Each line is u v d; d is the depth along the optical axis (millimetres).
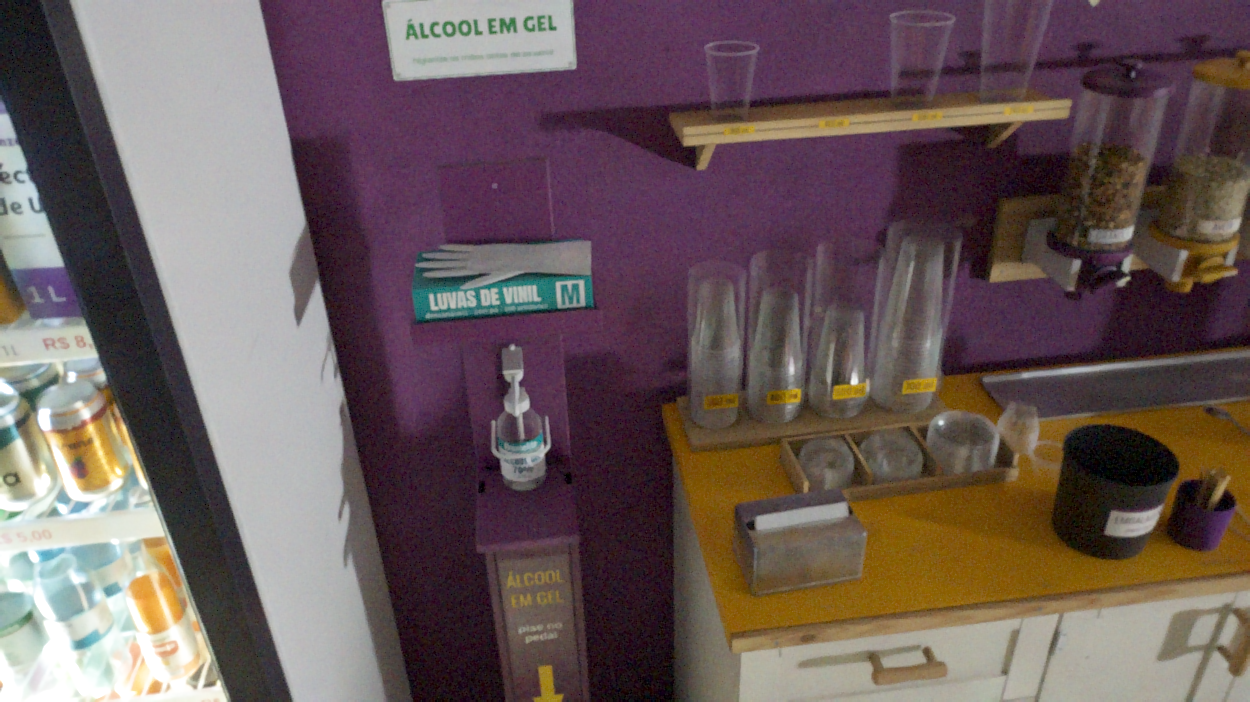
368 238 1463
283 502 1127
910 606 1233
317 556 1265
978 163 1528
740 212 1519
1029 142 1520
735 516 1295
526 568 1504
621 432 1712
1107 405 1610
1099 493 1242
